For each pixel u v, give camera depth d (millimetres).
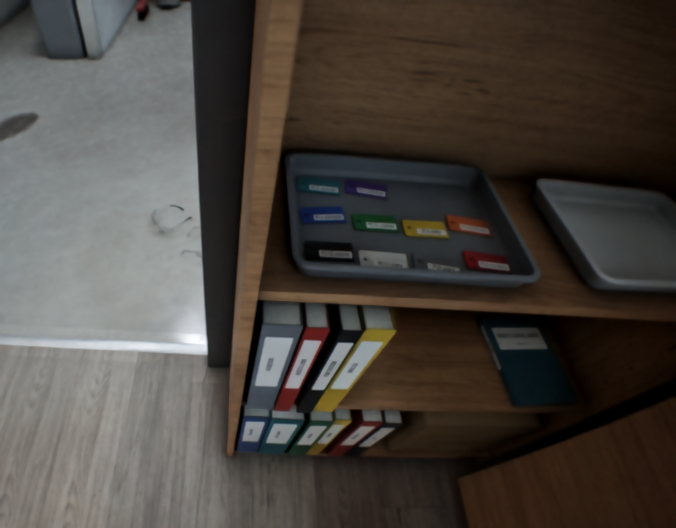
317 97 476
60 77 2368
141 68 2456
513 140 508
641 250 485
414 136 515
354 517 1011
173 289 1423
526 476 765
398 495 1045
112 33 2709
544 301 430
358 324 465
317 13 395
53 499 1007
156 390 1198
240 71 476
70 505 1001
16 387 1184
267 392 645
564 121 477
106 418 1141
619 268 462
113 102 2188
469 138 511
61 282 1424
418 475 1077
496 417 845
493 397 747
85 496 1016
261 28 249
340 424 789
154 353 1271
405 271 407
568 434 1084
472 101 466
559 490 677
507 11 376
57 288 1408
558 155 521
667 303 437
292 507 1022
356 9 389
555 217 489
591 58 405
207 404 1179
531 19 380
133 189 1740
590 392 735
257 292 404
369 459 1100
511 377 761
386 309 479
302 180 526
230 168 604
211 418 1155
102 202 1684
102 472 1054
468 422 837
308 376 629
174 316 1356
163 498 1023
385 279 430
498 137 506
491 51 413
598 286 434
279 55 208
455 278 420
